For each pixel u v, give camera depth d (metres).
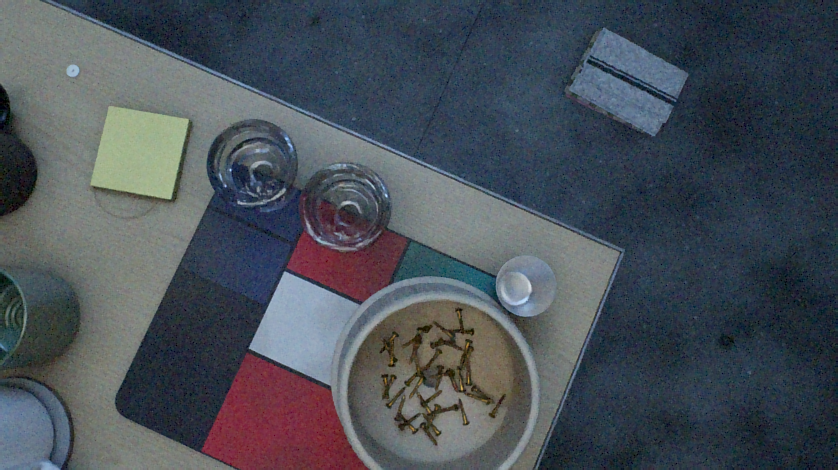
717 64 1.601
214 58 1.584
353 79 1.582
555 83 1.589
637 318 1.520
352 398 0.550
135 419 0.578
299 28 1.597
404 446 0.548
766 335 1.520
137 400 0.580
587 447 1.482
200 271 0.595
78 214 0.603
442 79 1.586
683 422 1.492
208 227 0.600
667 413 1.494
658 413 1.494
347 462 0.576
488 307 0.446
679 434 1.488
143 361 0.584
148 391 0.581
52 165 0.608
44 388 0.575
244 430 0.578
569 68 1.594
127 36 0.625
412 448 0.548
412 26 1.601
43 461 0.541
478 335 0.561
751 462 1.483
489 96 1.582
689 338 1.516
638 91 1.565
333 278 0.596
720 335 1.518
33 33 0.624
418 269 0.598
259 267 0.597
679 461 1.481
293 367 0.586
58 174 0.607
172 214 0.604
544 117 1.578
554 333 0.596
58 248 0.599
